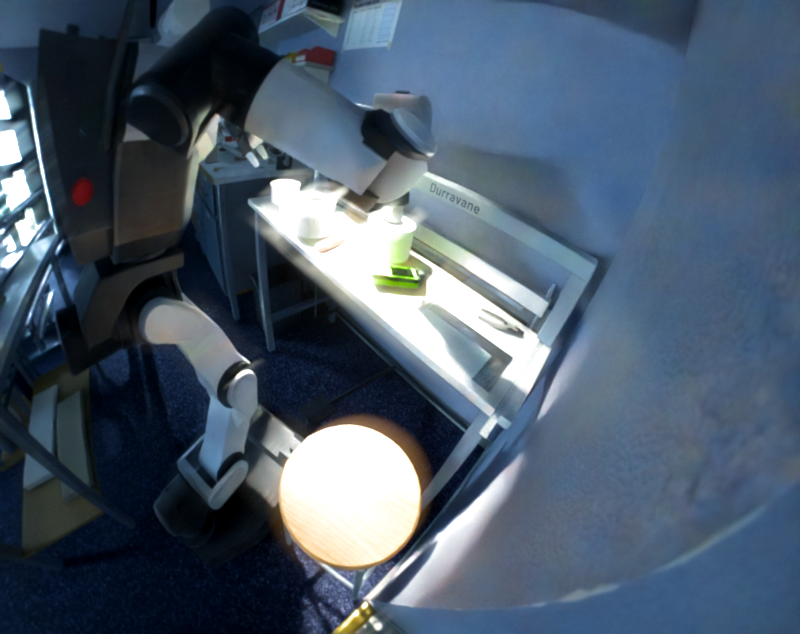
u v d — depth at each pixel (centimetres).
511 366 62.5
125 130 16.1
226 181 112.5
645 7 33.7
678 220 22.8
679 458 8.0
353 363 163.6
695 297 13.3
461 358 60.4
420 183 82.8
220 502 64.6
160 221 29.3
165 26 17.5
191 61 13.5
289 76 20.4
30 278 28.1
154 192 25.8
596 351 38.5
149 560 48.0
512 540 20.9
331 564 40.1
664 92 44.8
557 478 22.2
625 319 30.7
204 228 152.5
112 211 20.6
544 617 9.8
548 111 72.1
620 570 6.8
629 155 60.9
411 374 158.6
